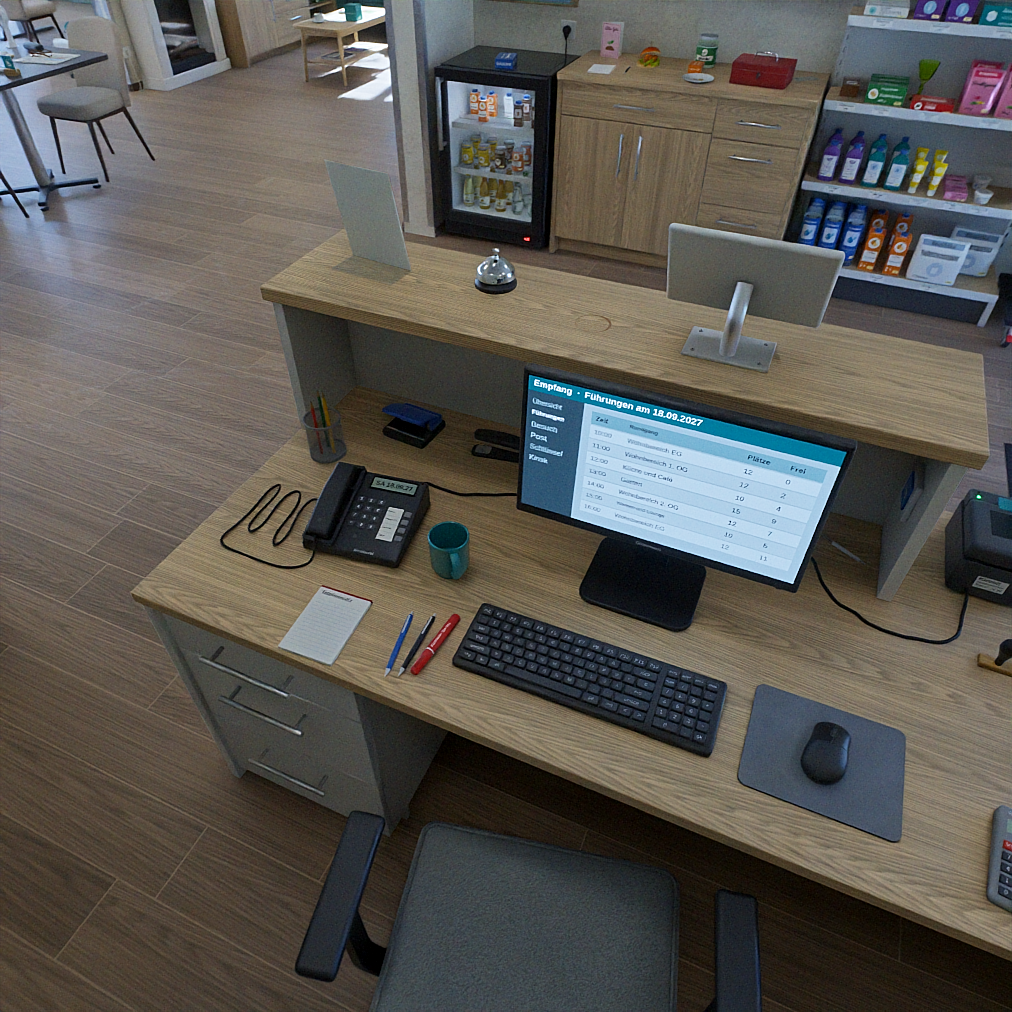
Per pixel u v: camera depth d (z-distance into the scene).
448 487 1.573
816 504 1.084
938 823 1.048
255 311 3.632
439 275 1.508
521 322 1.368
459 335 1.346
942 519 1.500
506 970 1.154
